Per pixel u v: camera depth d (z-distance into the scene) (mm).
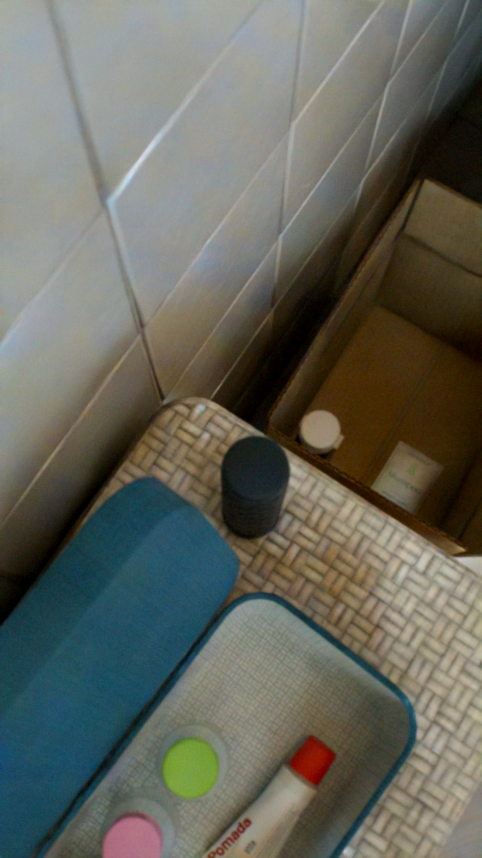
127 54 328
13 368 399
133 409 620
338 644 504
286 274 824
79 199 361
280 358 1090
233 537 582
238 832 526
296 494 588
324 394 1131
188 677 542
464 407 1128
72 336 440
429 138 1140
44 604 399
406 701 497
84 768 474
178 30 353
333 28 527
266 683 558
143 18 323
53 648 390
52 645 391
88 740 461
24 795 436
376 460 1113
